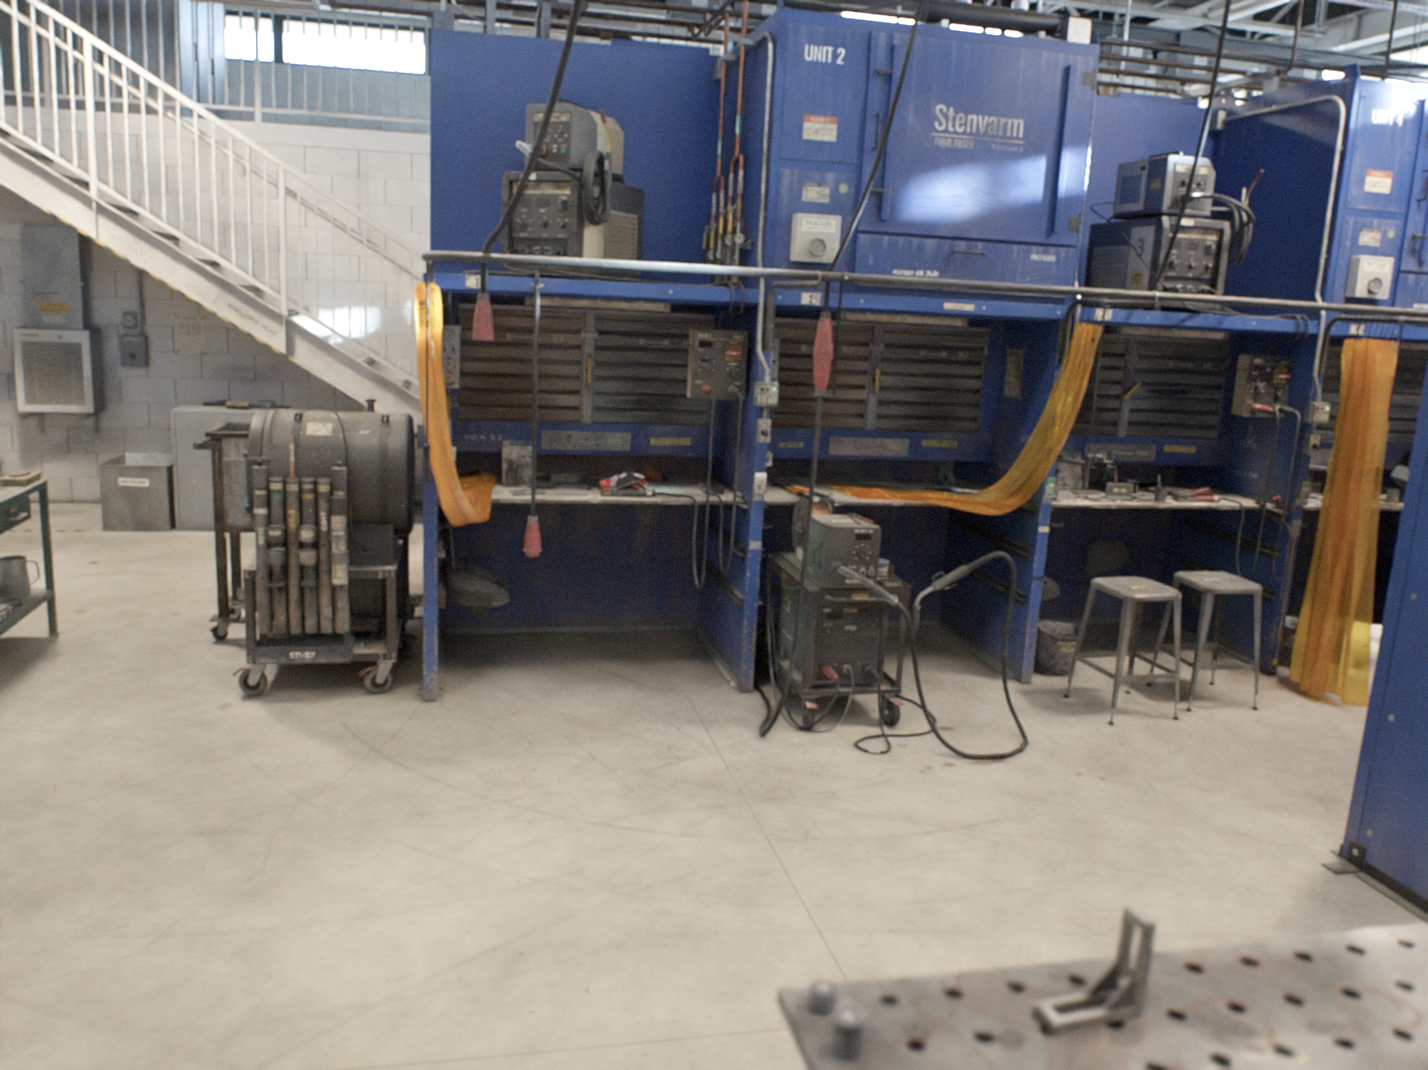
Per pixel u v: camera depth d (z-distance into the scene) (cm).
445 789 412.6
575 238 478.7
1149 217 572.7
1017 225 509.8
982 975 165.3
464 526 587.5
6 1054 259.2
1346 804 436.6
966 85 491.2
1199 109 631.4
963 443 588.1
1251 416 575.5
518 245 494.4
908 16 592.3
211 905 327.5
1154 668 598.4
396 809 394.7
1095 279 591.6
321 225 878.9
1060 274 519.3
